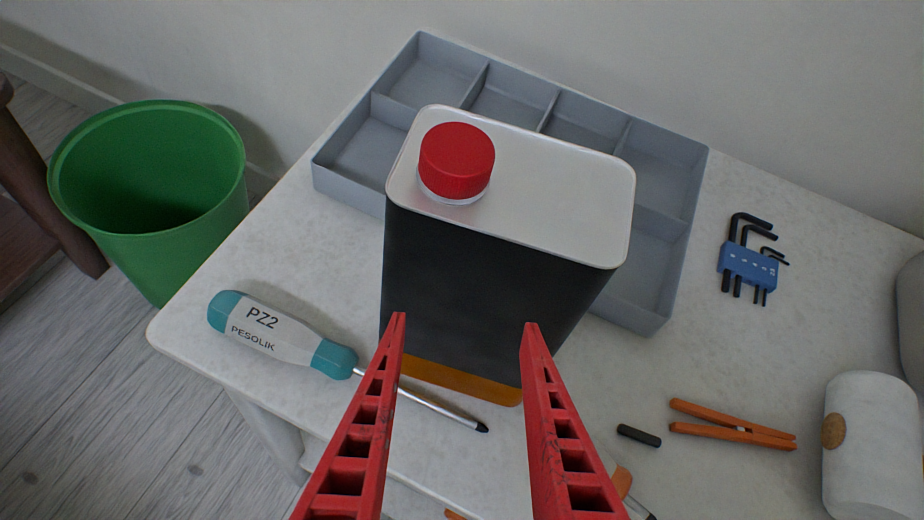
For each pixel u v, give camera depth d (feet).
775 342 1.496
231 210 2.686
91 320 3.101
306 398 1.235
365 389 0.489
